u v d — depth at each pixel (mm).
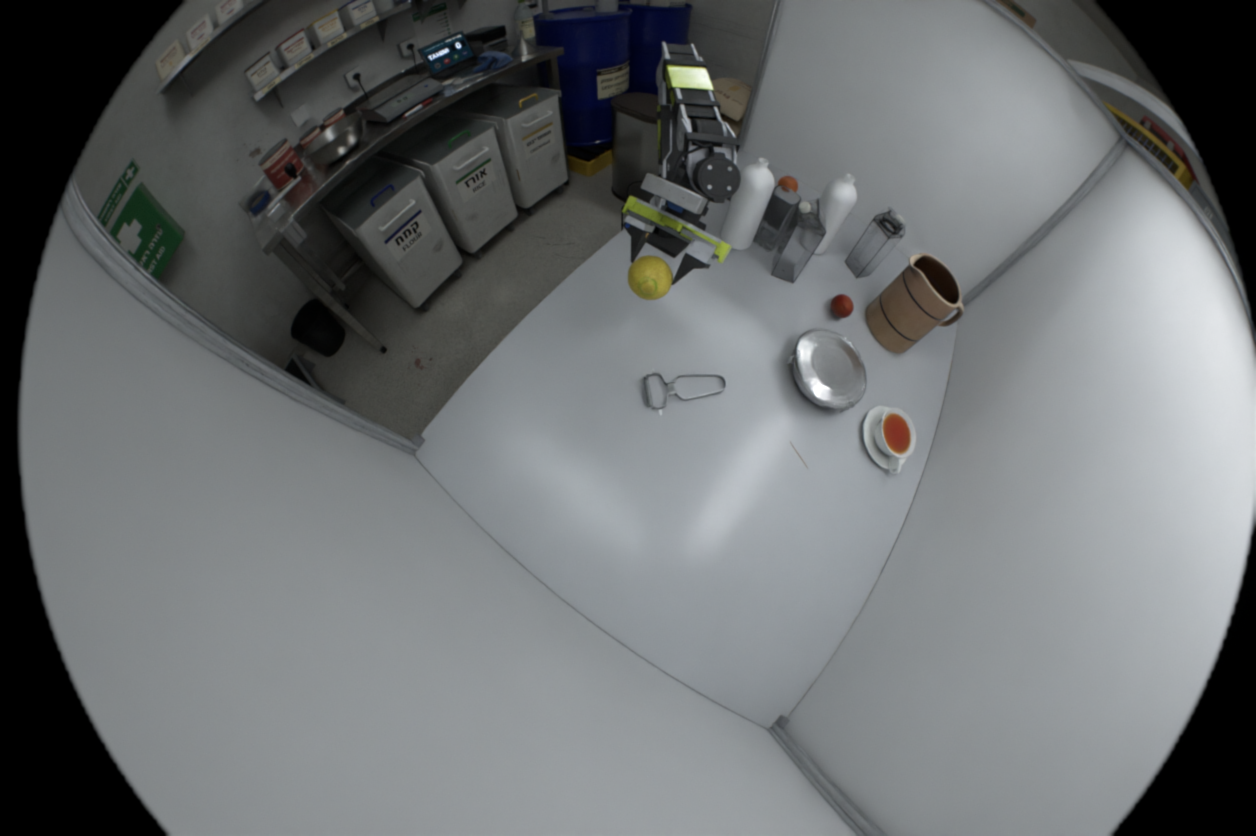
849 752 316
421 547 332
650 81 1662
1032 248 456
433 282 1420
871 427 665
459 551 413
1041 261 413
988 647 242
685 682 526
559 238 1689
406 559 283
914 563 506
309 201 667
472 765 120
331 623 135
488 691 200
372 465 396
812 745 388
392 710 118
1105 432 183
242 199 618
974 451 500
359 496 299
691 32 1522
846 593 575
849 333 736
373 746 86
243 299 910
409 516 374
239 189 579
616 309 721
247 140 459
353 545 223
